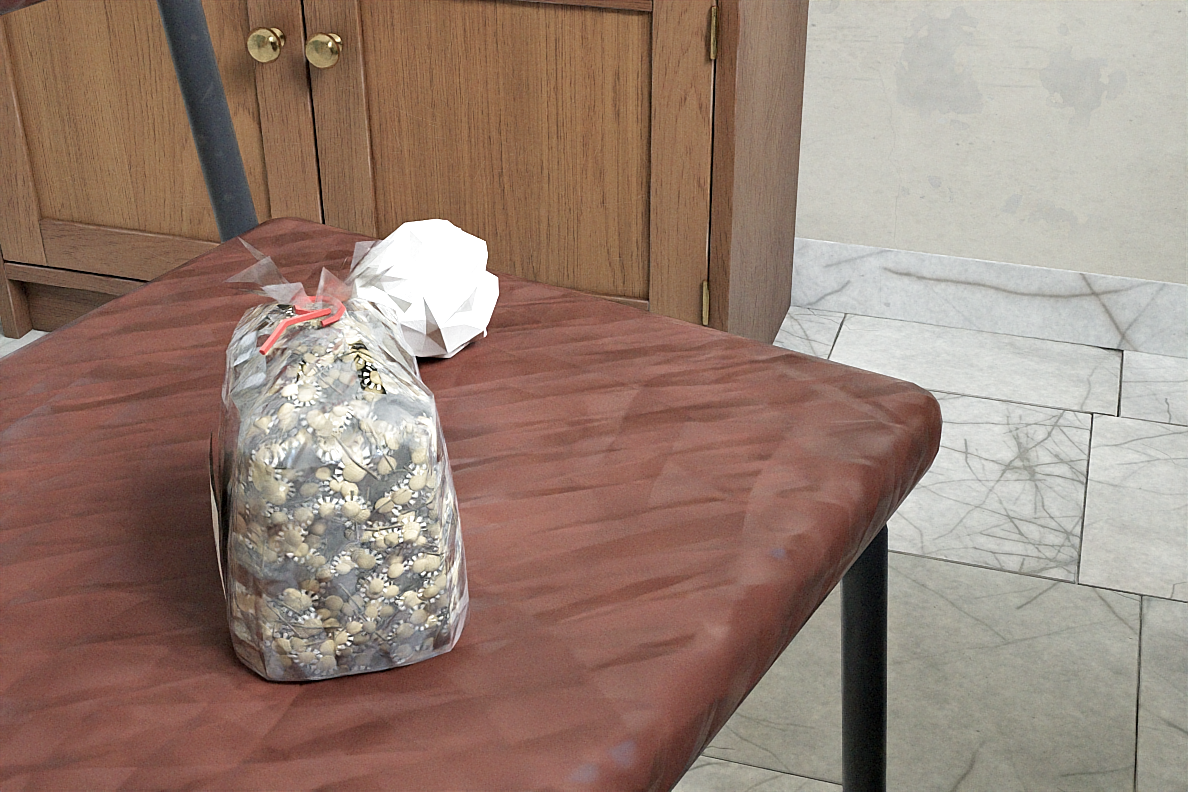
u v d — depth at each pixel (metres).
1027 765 1.182
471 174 1.505
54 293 1.761
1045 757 1.189
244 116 1.551
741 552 0.588
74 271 1.708
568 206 1.490
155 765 0.494
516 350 0.725
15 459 0.648
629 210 1.472
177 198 1.623
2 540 0.599
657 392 0.691
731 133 1.400
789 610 0.584
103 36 1.557
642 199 1.463
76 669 0.534
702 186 1.432
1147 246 1.676
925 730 1.216
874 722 0.775
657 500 0.619
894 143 1.707
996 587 1.370
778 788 1.163
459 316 0.701
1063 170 1.665
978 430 1.595
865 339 1.763
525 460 0.644
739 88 1.388
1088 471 1.528
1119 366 1.706
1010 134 1.664
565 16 1.400
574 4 1.386
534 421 0.671
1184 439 1.576
